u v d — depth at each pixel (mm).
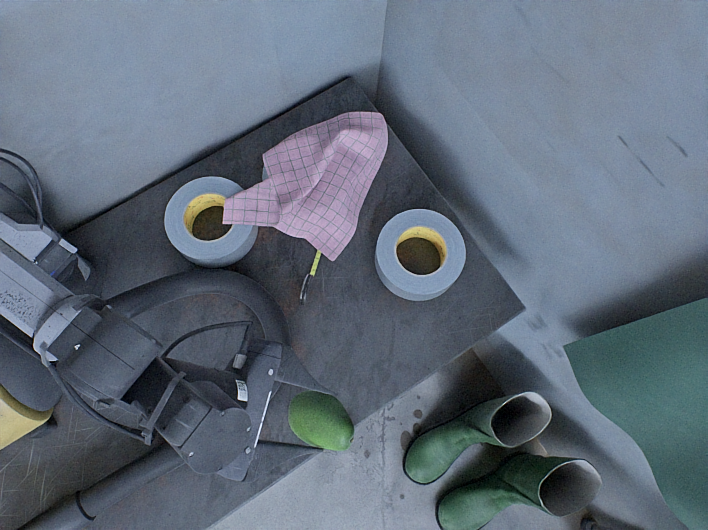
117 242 875
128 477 741
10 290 421
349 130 860
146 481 748
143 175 883
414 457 1374
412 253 882
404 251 883
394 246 834
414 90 953
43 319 413
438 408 1456
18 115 640
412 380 826
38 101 640
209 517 766
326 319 849
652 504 1036
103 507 737
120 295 756
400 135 1119
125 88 701
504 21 650
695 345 576
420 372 830
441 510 1349
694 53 463
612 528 1269
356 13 848
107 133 752
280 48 812
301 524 1369
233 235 832
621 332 712
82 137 731
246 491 777
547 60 622
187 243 827
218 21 696
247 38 753
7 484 772
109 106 712
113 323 413
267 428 801
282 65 850
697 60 465
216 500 773
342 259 876
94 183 828
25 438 790
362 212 900
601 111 593
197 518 766
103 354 407
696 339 572
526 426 1189
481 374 1484
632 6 490
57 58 606
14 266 426
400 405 1455
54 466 780
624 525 1229
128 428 459
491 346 1351
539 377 1184
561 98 637
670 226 597
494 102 760
